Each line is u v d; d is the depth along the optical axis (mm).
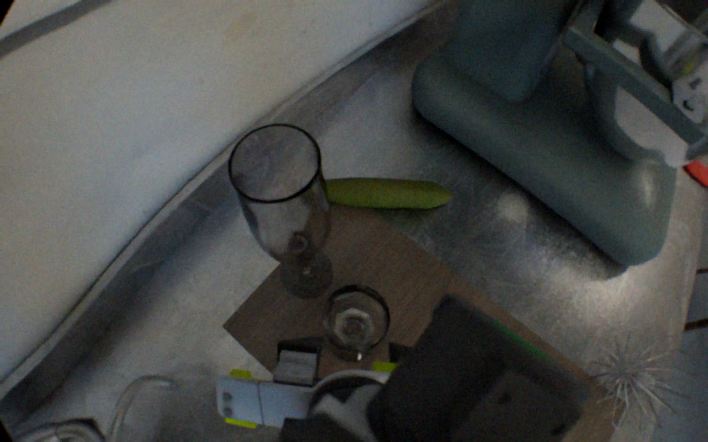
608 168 403
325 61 417
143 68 211
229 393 174
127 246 307
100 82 184
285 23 312
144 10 178
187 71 253
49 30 139
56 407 272
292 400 176
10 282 196
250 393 175
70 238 232
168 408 297
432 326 99
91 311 281
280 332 349
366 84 506
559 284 403
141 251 316
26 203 180
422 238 411
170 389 307
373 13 422
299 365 200
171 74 240
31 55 139
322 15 348
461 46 418
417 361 93
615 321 389
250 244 386
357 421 91
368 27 438
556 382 71
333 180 398
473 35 396
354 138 461
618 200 383
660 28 221
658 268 430
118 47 180
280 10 293
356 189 389
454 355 84
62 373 278
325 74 426
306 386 186
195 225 380
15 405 243
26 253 197
